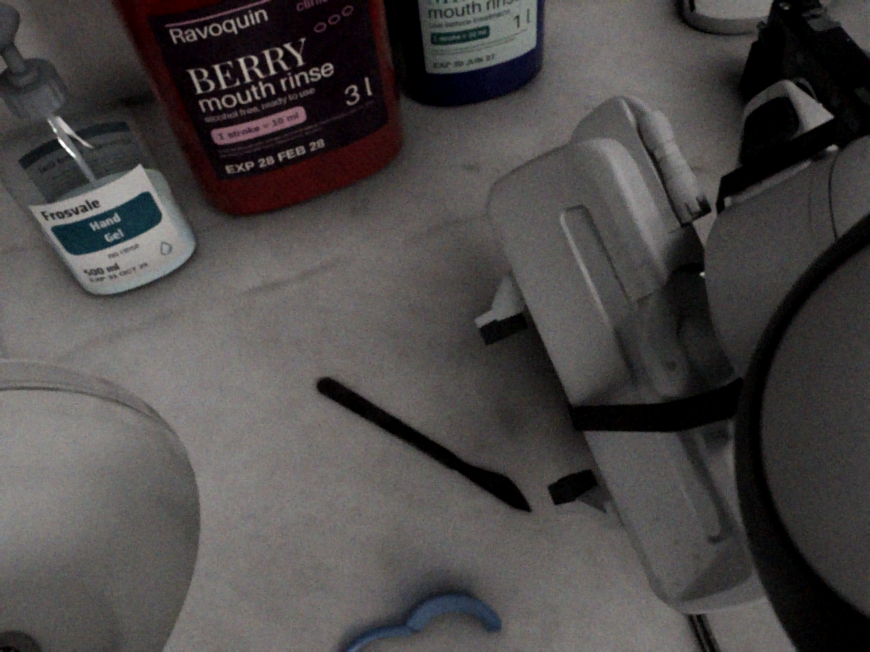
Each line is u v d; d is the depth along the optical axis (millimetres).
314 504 456
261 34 465
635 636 403
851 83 499
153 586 595
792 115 285
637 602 412
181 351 523
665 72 633
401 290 536
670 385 295
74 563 625
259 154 532
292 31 471
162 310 543
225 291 548
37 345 536
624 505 342
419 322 520
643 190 310
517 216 347
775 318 146
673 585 332
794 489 126
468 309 522
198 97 487
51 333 541
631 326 320
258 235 574
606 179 309
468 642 408
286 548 443
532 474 455
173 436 533
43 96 434
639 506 336
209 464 476
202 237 577
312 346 517
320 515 452
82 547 624
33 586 625
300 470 469
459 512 446
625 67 640
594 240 323
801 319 135
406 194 584
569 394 351
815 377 126
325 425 484
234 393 502
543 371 492
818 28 529
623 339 324
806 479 124
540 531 437
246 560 442
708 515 315
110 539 617
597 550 428
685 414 293
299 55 485
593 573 422
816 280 136
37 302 557
